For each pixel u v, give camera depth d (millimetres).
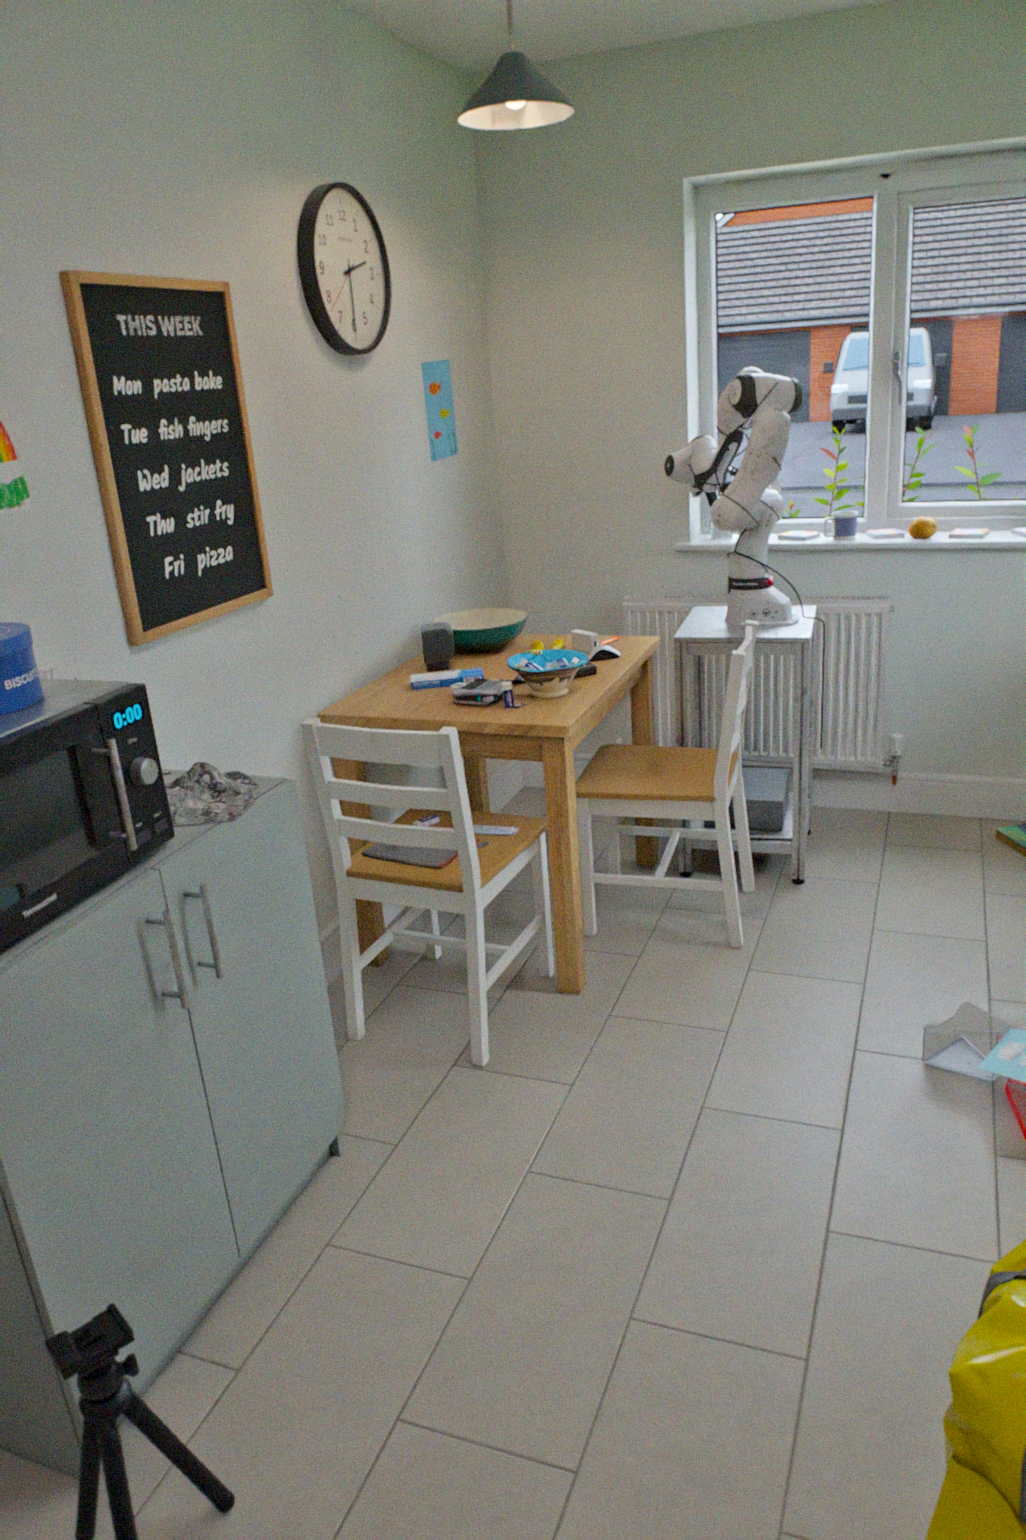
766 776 3547
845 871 3416
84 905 1572
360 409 2988
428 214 3293
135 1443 1694
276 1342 1864
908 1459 1580
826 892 3292
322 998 2164
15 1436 1663
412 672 3144
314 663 2848
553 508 3899
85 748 1555
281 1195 2062
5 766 1420
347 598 2986
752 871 3320
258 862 1928
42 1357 1549
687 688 3235
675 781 2996
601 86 3368
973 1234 1980
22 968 1429
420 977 2992
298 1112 2103
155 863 1699
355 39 2838
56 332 1955
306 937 2094
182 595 2308
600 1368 1771
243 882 1889
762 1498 1542
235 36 2372
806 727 3172
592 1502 1556
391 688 2995
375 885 2581
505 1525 1532
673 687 3891
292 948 2050
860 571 3600
